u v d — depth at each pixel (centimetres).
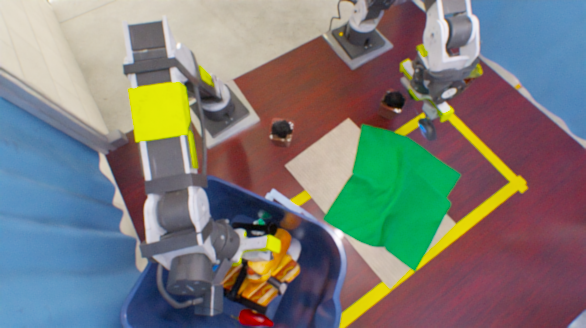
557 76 75.8
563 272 65.0
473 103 83.4
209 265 37.7
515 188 73.0
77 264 48.0
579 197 71.9
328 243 48.2
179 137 35.2
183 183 34.6
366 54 89.5
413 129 80.2
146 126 34.7
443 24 45.8
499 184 73.5
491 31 84.8
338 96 84.9
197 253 36.8
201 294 40.7
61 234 46.1
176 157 35.1
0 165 44.0
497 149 77.5
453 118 81.4
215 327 52.4
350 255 67.0
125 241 63.8
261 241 43.6
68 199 53.4
